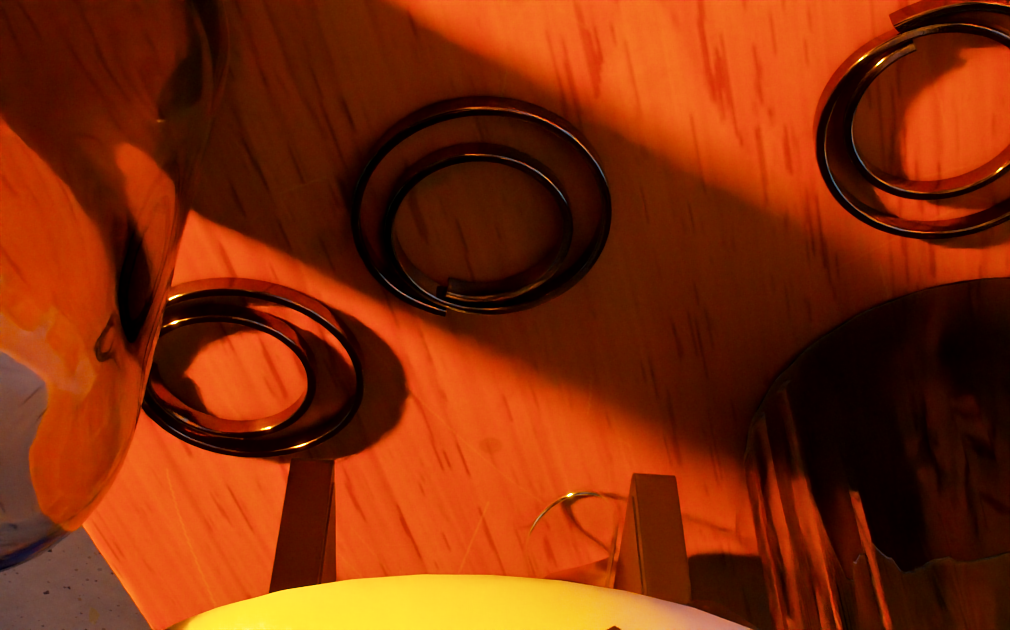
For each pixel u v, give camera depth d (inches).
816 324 7.93
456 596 4.16
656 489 5.36
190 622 4.33
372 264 7.49
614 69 6.83
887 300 7.82
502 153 7.05
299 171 7.23
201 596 9.57
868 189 7.31
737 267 7.66
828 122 6.90
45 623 79.31
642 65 6.82
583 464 8.70
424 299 7.70
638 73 6.85
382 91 6.91
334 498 5.42
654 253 7.59
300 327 7.94
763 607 9.66
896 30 6.63
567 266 7.65
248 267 7.65
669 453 8.63
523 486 8.83
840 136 7.09
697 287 7.75
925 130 7.07
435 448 8.60
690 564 9.35
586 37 6.71
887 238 7.53
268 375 8.19
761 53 6.77
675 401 8.34
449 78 6.86
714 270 7.67
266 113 7.00
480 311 7.70
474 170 7.23
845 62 6.76
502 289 7.64
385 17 6.64
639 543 5.20
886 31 6.70
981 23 6.57
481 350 8.06
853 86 6.90
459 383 8.24
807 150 7.15
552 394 8.30
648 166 7.21
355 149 7.14
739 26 6.68
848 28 6.69
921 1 6.56
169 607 9.65
